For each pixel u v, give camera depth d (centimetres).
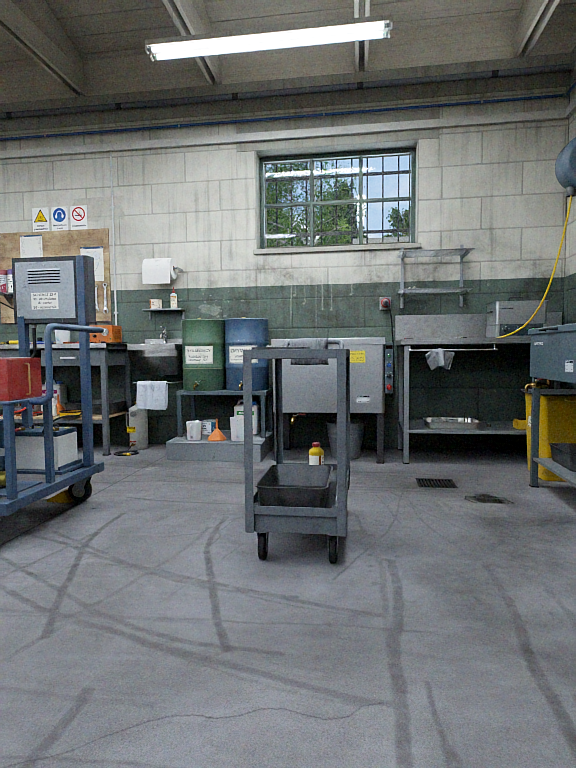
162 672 128.6
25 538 223.0
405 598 165.5
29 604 164.3
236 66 419.8
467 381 407.6
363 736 106.7
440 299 406.6
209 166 426.5
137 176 436.0
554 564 190.5
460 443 411.4
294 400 367.0
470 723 110.1
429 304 408.1
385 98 402.4
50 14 392.7
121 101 433.5
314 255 418.6
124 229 440.7
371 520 241.5
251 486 189.5
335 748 103.5
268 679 125.4
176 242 435.0
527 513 249.6
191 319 396.2
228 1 382.3
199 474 335.9
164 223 435.2
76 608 161.3
